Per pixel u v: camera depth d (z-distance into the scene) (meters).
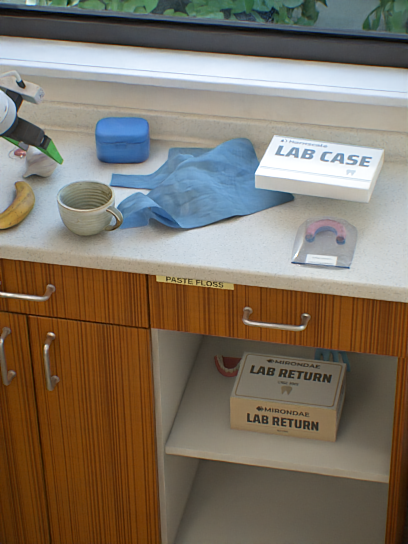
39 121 2.915
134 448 2.826
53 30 2.918
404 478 2.985
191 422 2.905
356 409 2.925
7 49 2.902
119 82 2.823
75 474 2.899
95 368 2.733
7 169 2.795
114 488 2.898
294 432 2.857
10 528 3.026
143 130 2.778
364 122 2.783
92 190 2.639
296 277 2.498
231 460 2.834
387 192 2.702
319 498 3.143
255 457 2.820
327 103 2.777
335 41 2.805
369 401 2.944
